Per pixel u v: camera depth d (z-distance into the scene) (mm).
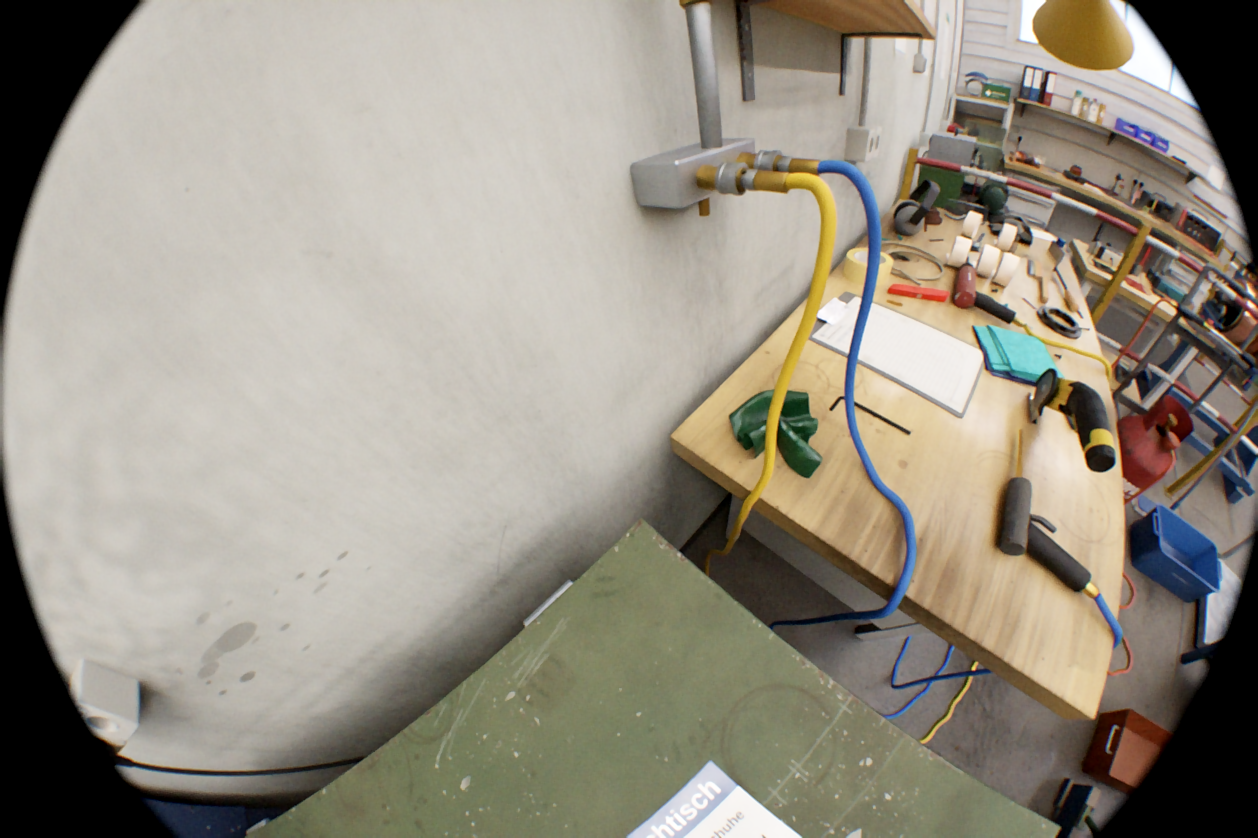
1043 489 291
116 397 80
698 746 202
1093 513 238
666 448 612
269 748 217
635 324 390
